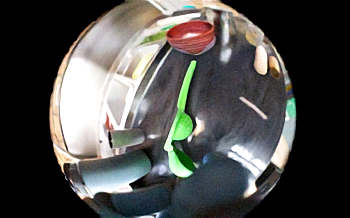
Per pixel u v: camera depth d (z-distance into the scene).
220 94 0.138
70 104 0.148
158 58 0.197
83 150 0.288
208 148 0.142
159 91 0.207
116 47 0.243
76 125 0.220
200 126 0.154
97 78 0.266
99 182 0.053
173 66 0.193
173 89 0.188
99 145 0.434
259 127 0.090
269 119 0.074
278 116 0.052
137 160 0.158
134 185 0.205
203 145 0.148
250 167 0.085
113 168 0.098
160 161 0.192
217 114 0.140
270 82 0.063
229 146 0.122
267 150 0.066
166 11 0.203
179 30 0.125
